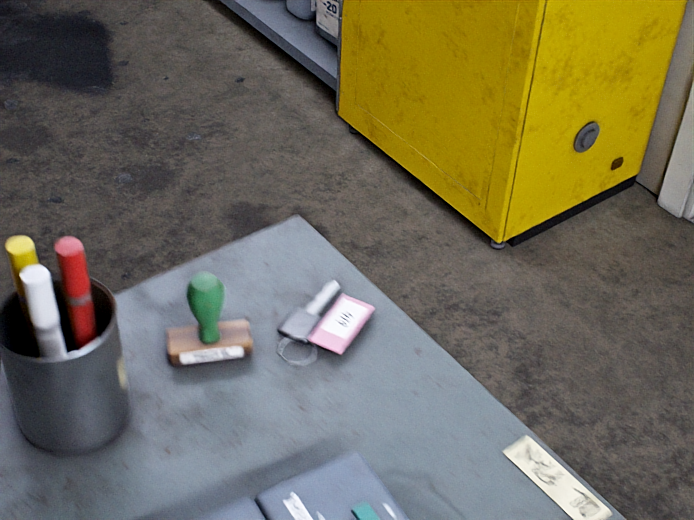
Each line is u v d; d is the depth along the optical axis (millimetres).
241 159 2511
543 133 2109
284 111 2669
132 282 2179
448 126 2229
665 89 2305
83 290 642
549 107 2068
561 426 1933
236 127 2609
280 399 730
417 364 759
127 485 672
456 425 718
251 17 2848
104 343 645
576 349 2081
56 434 673
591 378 2025
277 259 838
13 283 2164
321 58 2678
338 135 2599
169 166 2480
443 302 2168
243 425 712
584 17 1967
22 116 2611
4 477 673
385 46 2306
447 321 2127
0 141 2530
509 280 2225
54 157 2490
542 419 1944
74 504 660
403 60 2270
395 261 2257
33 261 629
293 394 734
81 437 679
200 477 678
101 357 648
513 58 1976
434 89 2219
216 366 751
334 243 2294
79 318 655
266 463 689
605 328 2128
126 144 2539
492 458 698
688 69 2232
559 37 1955
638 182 2499
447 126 2232
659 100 2322
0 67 2775
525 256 2285
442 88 2194
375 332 782
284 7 2869
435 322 2123
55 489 668
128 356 755
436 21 2124
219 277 820
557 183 2256
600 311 2164
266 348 765
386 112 2404
